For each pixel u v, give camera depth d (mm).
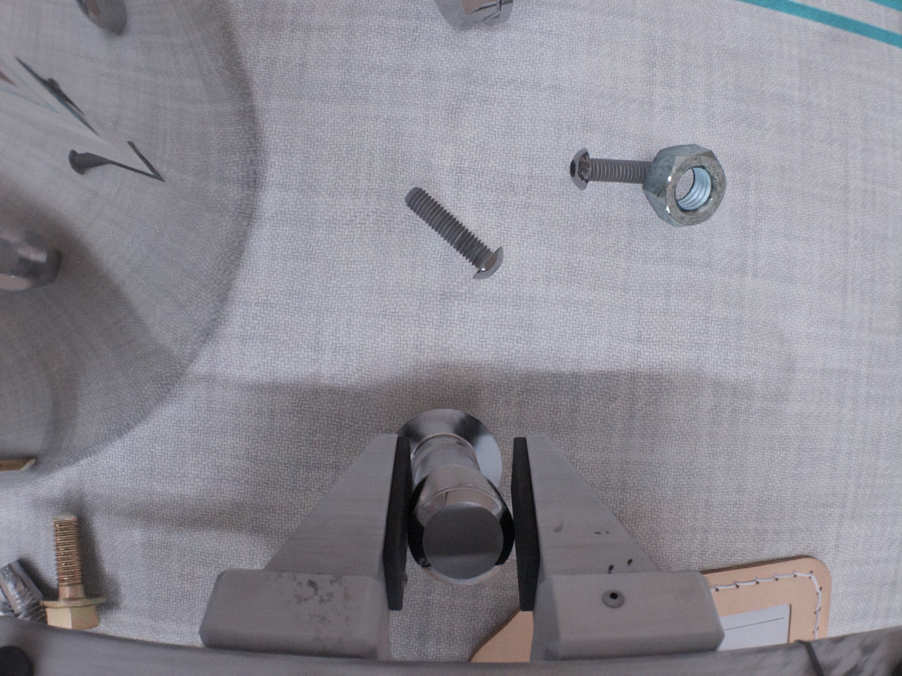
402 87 159
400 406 159
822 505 165
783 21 165
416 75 159
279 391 157
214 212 126
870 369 166
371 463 101
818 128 165
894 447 167
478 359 160
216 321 156
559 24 161
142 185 91
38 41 56
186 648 60
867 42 166
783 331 164
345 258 158
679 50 163
